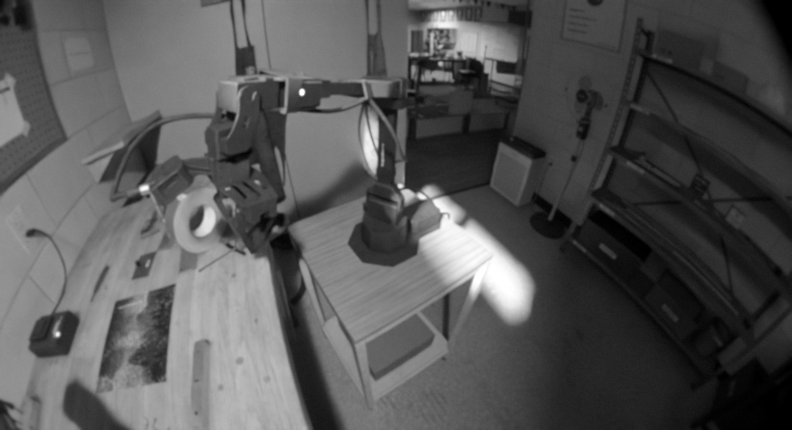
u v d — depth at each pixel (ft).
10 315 0.641
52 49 1.062
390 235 2.247
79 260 1.587
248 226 1.967
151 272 1.552
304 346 4.126
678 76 2.507
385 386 3.182
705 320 2.727
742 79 1.109
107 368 0.928
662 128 3.239
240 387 1.021
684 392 2.370
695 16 1.594
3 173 0.680
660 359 3.090
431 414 3.232
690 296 3.053
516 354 3.857
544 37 5.068
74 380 0.788
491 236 6.218
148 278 1.505
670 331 3.046
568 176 5.412
